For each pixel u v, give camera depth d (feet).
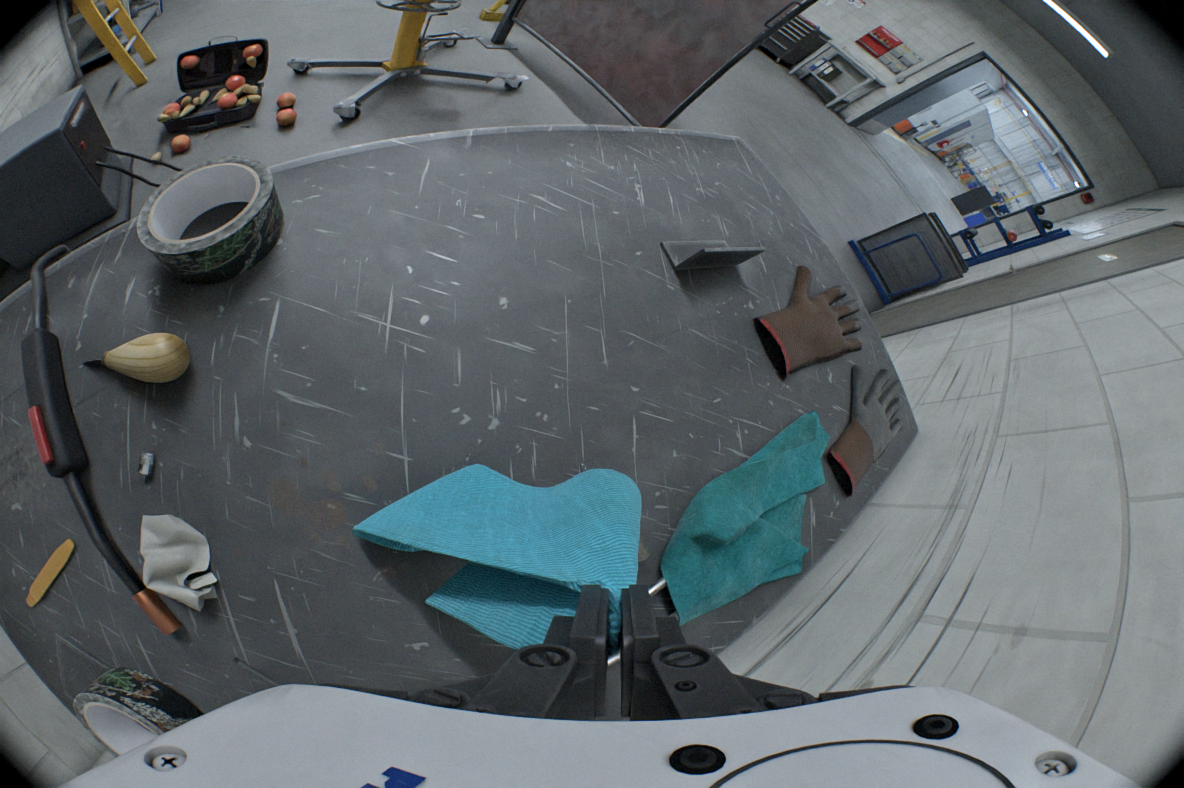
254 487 0.690
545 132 1.201
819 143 9.288
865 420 1.574
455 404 0.926
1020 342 2.151
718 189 1.532
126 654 0.377
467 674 0.787
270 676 0.572
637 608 0.281
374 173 0.915
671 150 1.470
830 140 9.995
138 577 0.471
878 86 9.847
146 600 0.446
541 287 1.076
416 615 0.781
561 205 1.160
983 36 4.229
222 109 2.428
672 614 1.027
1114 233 2.764
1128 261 1.757
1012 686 0.386
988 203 19.016
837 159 9.532
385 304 0.890
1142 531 0.412
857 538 1.397
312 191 0.831
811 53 10.648
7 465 0.302
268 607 0.633
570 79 5.231
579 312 1.112
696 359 1.258
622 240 1.231
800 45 9.950
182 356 0.590
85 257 0.485
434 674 0.754
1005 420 1.484
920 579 0.974
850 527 1.499
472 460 0.919
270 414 0.736
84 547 0.417
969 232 6.904
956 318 3.775
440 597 0.624
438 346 0.932
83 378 0.493
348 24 3.497
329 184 0.854
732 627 1.142
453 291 0.969
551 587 0.483
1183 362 0.582
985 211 22.251
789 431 1.335
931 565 1.002
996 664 0.485
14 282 1.084
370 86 3.321
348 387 0.825
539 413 1.010
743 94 8.067
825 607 1.107
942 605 0.809
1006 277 4.415
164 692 0.369
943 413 1.979
